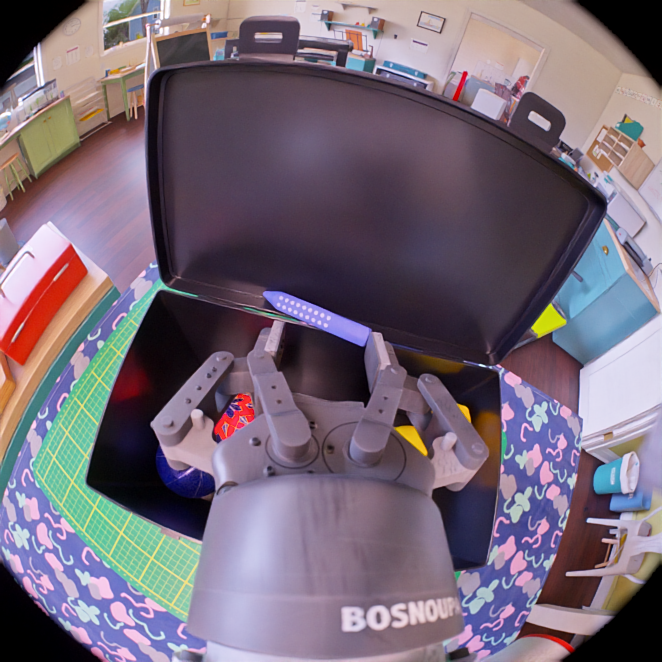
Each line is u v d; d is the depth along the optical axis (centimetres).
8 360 28.5
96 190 162.1
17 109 93.5
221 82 11.7
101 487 13.4
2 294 25.3
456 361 21.9
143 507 14.3
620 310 109.1
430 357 21.9
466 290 20.0
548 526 29.1
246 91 12.2
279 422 9.6
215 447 9.7
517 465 34.5
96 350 32.6
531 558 26.2
